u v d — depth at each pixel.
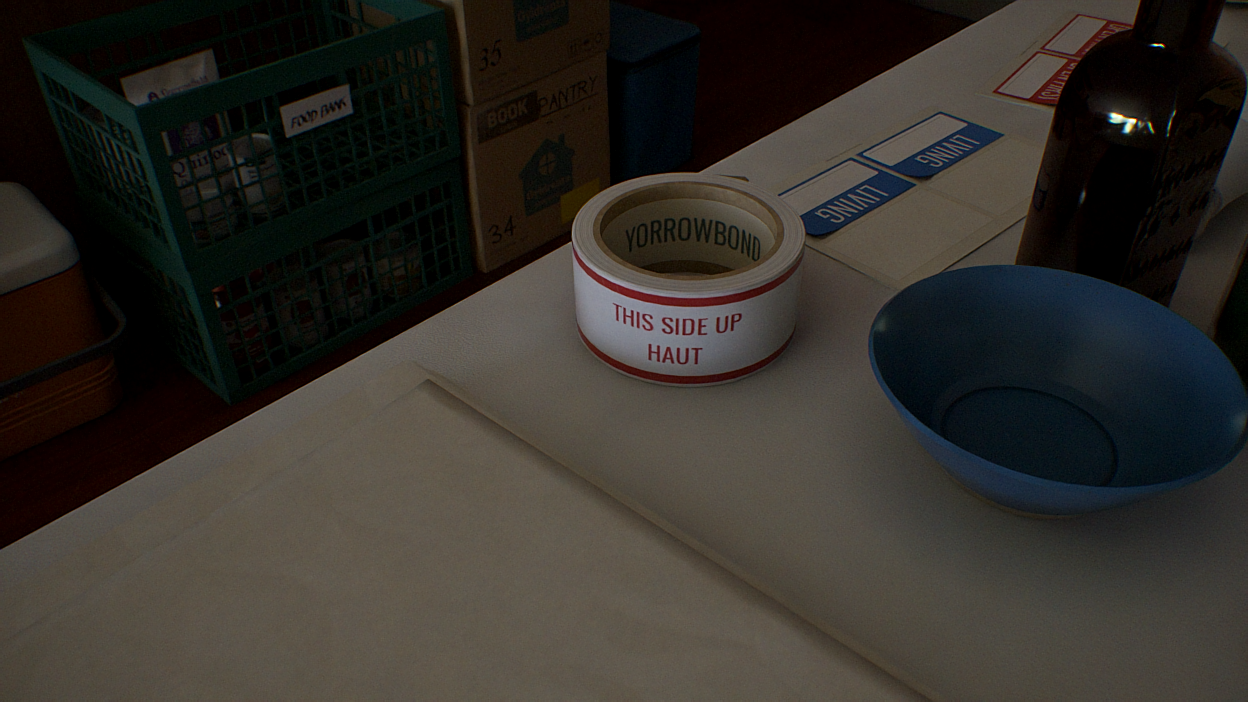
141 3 1.739
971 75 0.687
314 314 1.610
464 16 1.557
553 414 0.420
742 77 2.524
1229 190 0.510
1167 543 0.363
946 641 0.331
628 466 0.395
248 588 0.326
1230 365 0.368
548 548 0.338
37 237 1.387
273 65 1.379
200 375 1.596
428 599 0.322
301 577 0.330
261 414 0.421
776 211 0.452
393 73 1.527
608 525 0.346
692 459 0.398
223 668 0.303
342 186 1.545
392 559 0.335
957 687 0.317
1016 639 0.331
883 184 0.566
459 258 1.801
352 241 1.703
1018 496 0.341
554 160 1.842
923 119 0.632
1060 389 0.414
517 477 0.364
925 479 0.389
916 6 2.907
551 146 1.822
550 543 0.340
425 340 0.460
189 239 1.397
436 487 0.361
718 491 0.385
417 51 1.679
